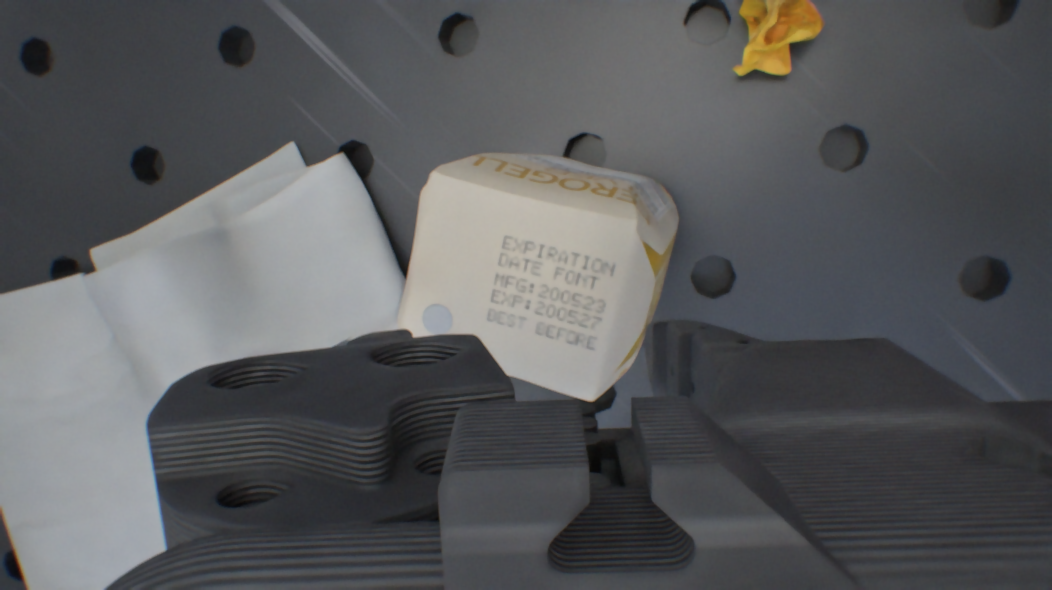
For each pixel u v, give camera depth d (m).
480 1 0.236
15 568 0.303
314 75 0.249
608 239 0.136
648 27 0.228
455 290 0.144
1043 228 0.216
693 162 0.231
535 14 0.233
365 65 0.245
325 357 0.052
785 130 0.225
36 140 0.271
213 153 0.259
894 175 0.221
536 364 0.143
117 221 0.270
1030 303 0.219
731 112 0.227
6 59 0.269
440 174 0.141
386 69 0.244
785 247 0.229
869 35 0.217
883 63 0.217
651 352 0.121
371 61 0.245
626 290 0.138
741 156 0.228
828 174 0.224
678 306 0.237
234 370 0.051
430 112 0.244
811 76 0.221
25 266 0.279
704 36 0.237
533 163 0.156
